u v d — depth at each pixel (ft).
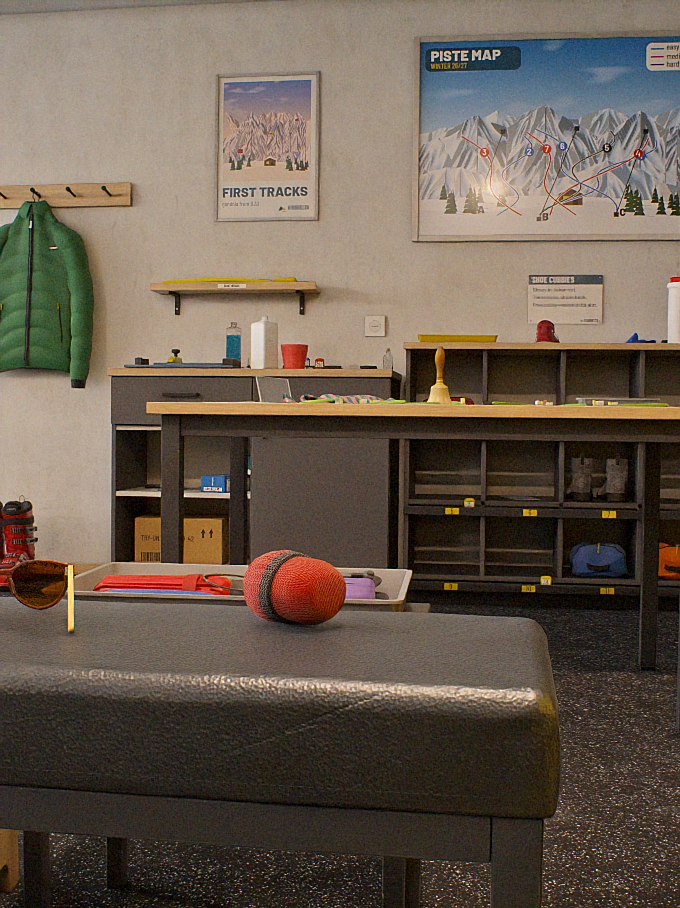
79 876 5.618
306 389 14.184
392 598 5.247
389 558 14.259
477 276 15.333
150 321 15.980
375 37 15.426
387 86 15.423
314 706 2.897
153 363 14.534
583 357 15.078
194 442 15.845
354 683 2.919
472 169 15.259
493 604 14.334
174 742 2.951
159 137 15.884
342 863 5.846
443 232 15.338
